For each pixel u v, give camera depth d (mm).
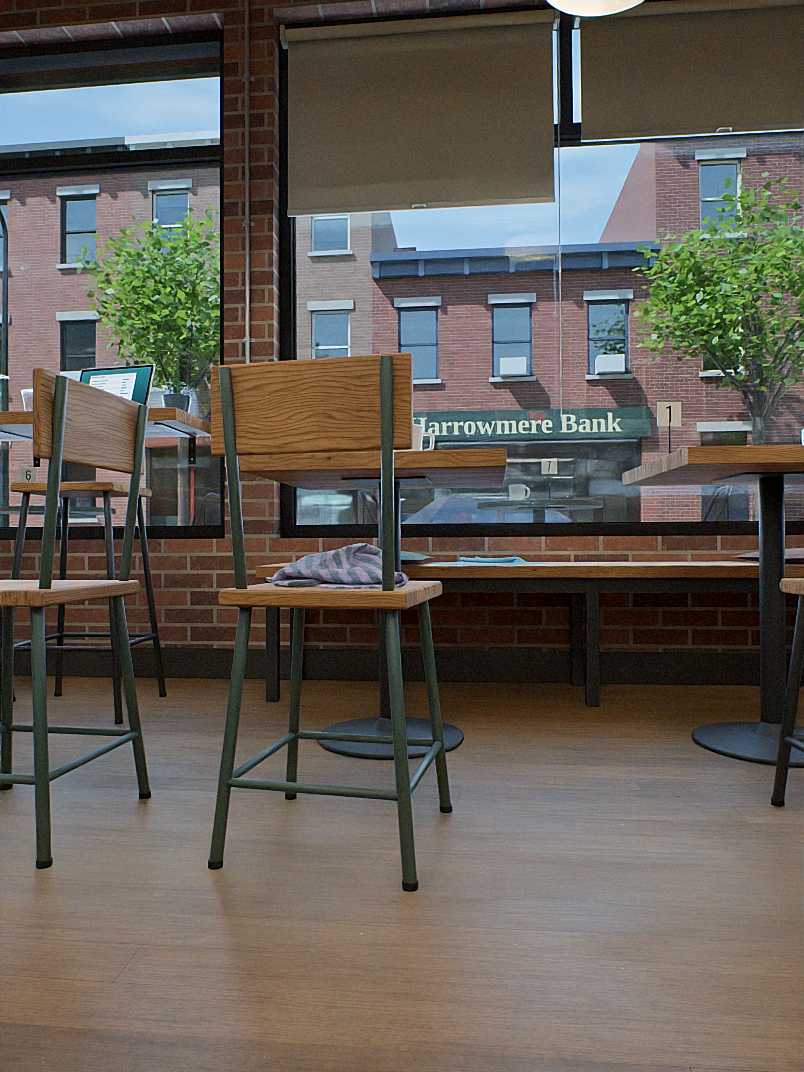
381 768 1692
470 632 2741
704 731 1941
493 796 1501
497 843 1266
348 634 2788
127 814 1410
